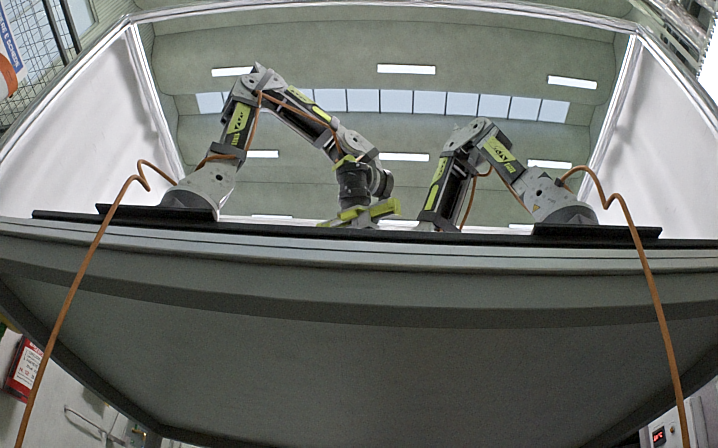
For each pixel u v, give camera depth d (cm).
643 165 102.7
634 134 108.1
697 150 76.1
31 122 72.7
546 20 681.6
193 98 873.2
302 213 1045.5
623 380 67.4
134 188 125.5
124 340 70.3
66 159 91.1
